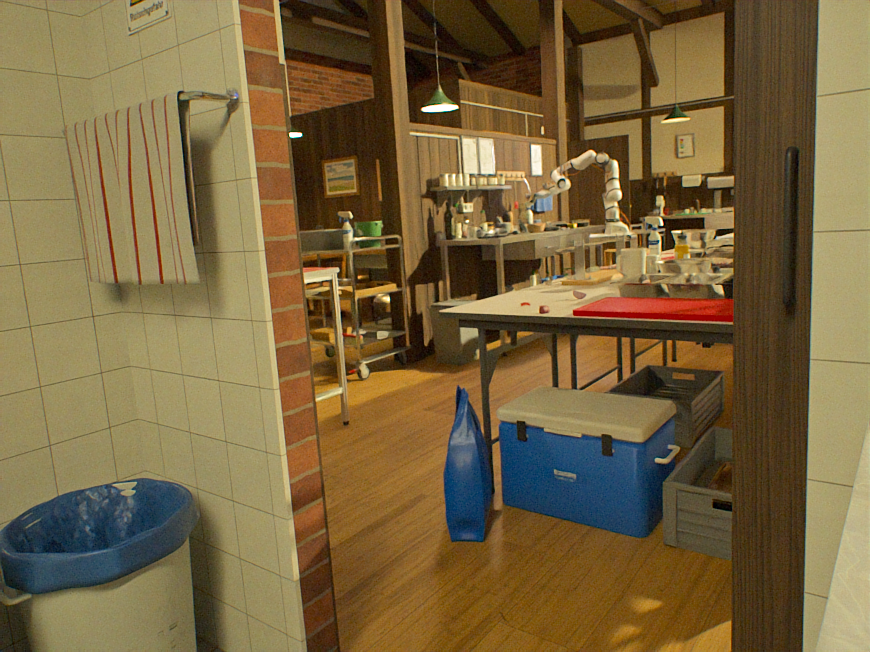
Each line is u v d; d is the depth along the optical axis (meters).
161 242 1.395
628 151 9.242
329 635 1.555
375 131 8.511
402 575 2.004
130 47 1.506
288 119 1.392
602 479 2.170
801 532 0.926
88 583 1.272
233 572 1.610
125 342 1.738
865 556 0.348
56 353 1.600
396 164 4.680
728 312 1.891
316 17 7.812
